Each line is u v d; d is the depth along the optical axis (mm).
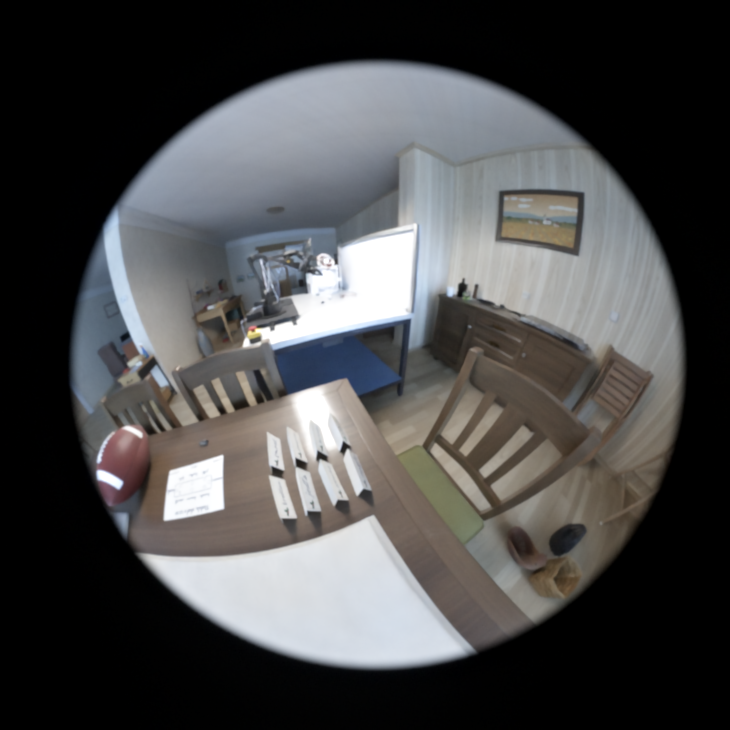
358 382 1378
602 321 604
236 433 366
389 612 81
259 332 749
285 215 2751
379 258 1251
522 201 772
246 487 253
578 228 502
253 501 232
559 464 215
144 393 288
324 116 424
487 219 1161
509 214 941
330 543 183
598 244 429
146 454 179
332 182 1656
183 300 1689
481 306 1300
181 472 223
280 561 144
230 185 975
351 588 117
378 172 1447
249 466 296
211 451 302
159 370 1152
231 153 488
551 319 1010
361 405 483
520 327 1005
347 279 1937
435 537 199
